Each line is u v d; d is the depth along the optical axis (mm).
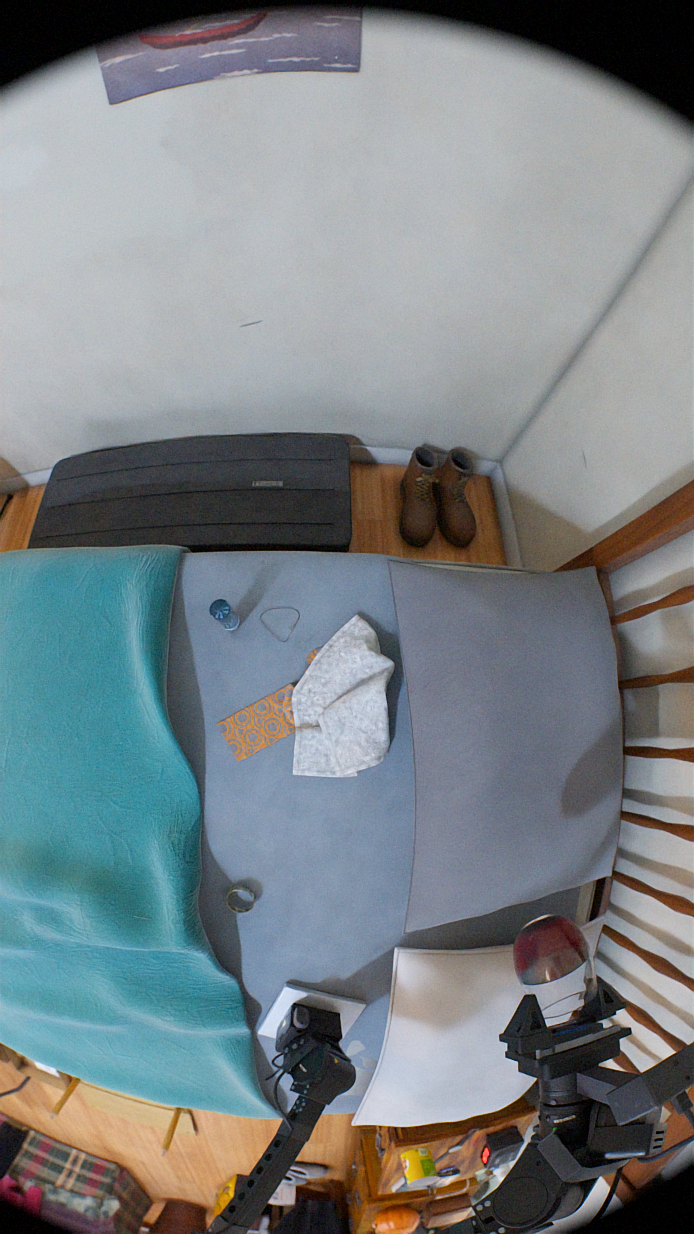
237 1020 428
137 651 547
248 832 541
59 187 210
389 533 1209
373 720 549
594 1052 121
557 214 289
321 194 348
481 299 565
